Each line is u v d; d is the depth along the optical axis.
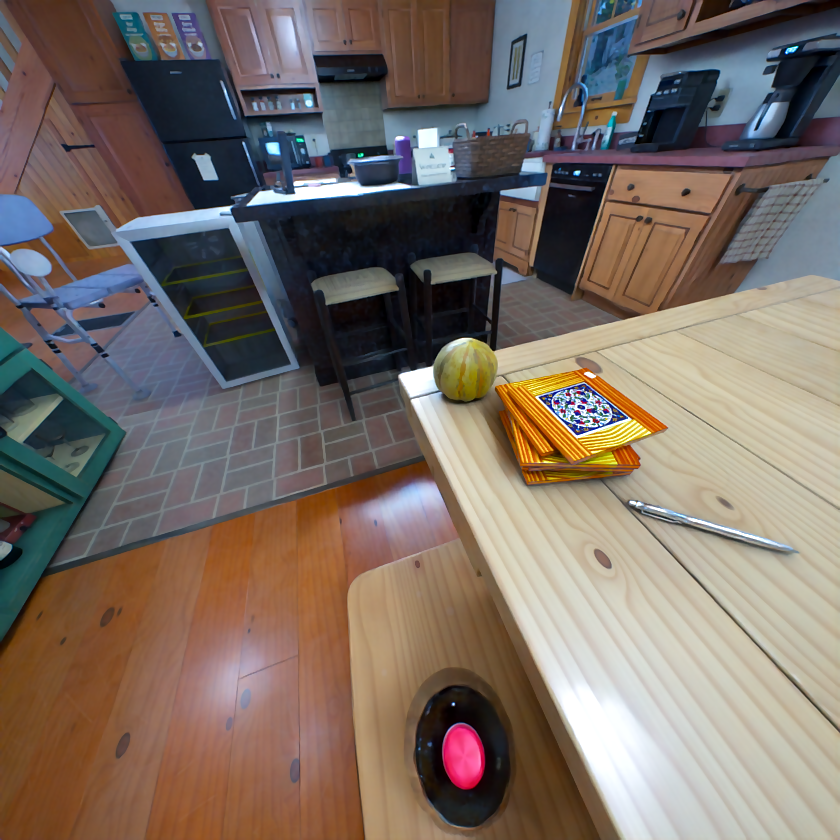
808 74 1.299
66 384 1.209
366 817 0.345
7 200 1.480
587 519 0.282
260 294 1.535
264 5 2.646
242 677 0.790
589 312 2.249
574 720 0.186
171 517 1.163
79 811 0.641
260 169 3.227
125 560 1.046
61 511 1.103
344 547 1.032
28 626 0.911
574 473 0.310
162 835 0.611
